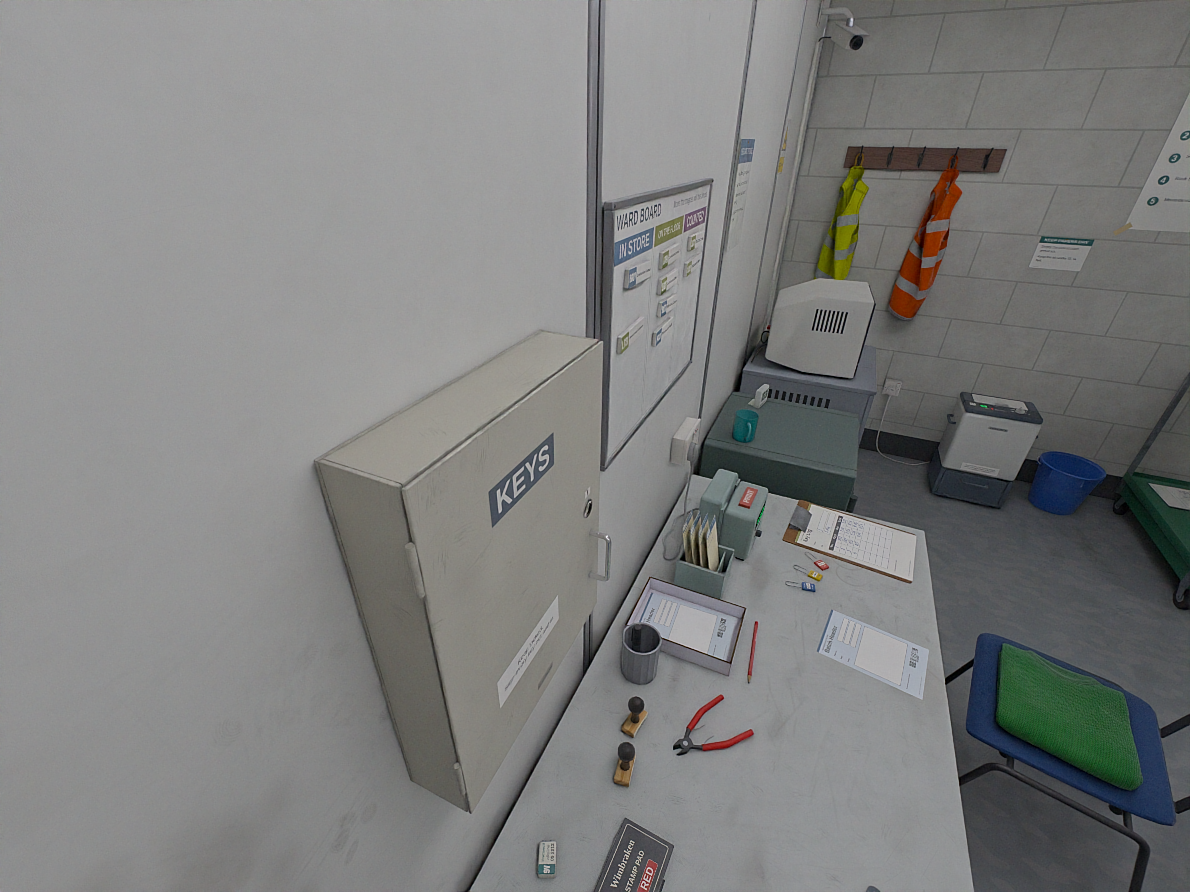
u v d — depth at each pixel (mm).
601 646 1184
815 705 1066
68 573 270
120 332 267
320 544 417
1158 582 2434
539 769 952
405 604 428
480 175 493
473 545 456
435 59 413
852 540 1500
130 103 251
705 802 908
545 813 891
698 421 1562
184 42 265
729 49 1150
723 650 1173
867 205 2845
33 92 221
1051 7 2253
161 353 286
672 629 1221
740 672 1130
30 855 283
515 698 621
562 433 575
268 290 332
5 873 274
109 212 253
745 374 2359
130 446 283
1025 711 1316
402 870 649
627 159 788
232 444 333
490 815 874
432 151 432
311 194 344
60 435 255
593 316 793
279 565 386
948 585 2403
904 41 2492
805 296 2215
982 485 2874
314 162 341
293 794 451
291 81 317
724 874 819
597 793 919
